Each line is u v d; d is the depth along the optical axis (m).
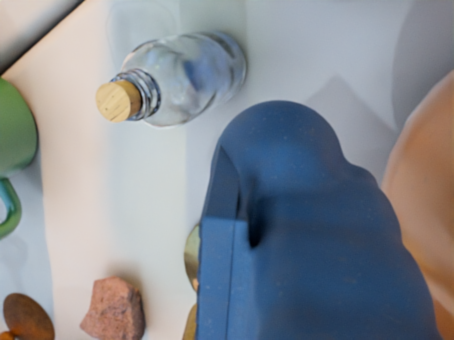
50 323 0.387
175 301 0.327
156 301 0.334
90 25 0.277
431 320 0.063
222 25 0.246
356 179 0.095
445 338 0.134
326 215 0.083
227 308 0.084
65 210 0.337
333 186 0.090
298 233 0.077
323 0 0.223
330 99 0.238
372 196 0.088
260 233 0.084
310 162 0.090
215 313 0.085
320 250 0.072
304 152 0.090
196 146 0.278
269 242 0.076
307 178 0.090
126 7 0.264
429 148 0.140
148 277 0.329
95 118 0.299
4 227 0.307
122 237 0.326
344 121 0.239
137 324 0.327
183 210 0.298
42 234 0.355
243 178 0.088
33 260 0.370
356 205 0.085
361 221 0.082
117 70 0.280
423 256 0.136
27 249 0.368
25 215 0.355
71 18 0.282
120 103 0.166
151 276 0.328
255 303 0.069
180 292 0.323
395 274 0.068
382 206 0.086
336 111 0.239
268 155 0.090
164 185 0.297
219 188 0.084
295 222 0.081
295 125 0.093
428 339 0.058
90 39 0.280
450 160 0.130
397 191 0.152
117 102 0.166
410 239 0.144
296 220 0.081
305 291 0.065
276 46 0.239
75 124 0.307
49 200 0.340
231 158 0.094
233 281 0.081
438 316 0.133
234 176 0.088
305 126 0.094
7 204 0.318
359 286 0.066
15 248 0.373
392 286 0.067
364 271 0.069
